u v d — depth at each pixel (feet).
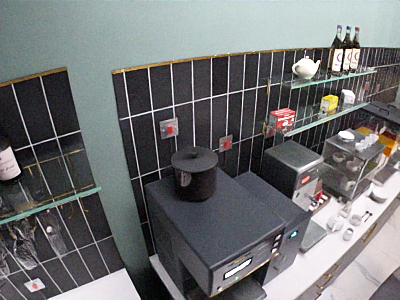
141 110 3.371
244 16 3.574
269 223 2.980
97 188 2.271
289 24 4.134
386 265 7.189
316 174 4.674
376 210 5.630
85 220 3.624
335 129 6.830
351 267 7.354
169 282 4.329
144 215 4.246
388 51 7.009
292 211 3.852
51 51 2.431
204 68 3.610
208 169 3.111
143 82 3.205
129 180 3.789
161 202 3.342
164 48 3.162
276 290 4.111
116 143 3.401
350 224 5.324
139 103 3.309
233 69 3.902
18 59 2.263
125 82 3.070
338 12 4.739
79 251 3.805
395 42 7.158
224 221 3.036
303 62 4.114
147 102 3.367
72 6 2.331
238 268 2.773
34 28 2.217
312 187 4.856
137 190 3.931
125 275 4.429
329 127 6.554
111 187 3.662
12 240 3.042
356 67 5.112
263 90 4.480
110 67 2.896
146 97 3.326
